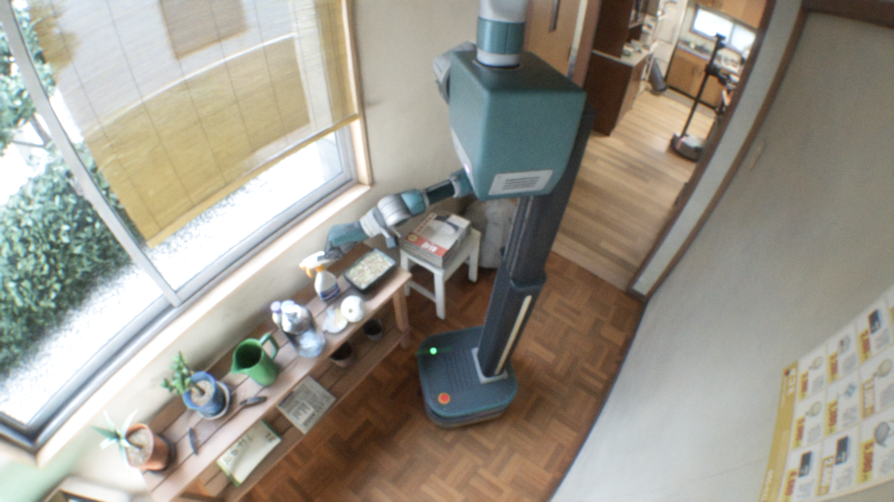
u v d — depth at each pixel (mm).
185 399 857
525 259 816
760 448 328
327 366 1462
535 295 922
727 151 1107
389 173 1424
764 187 765
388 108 1216
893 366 140
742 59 3533
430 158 1613
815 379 280
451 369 1420
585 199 2545
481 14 427
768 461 292
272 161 884
